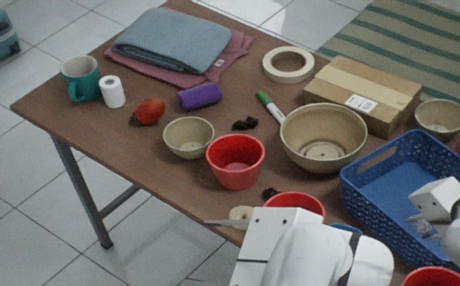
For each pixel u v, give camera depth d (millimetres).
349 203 1408
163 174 1522
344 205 1431
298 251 737
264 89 1673
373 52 2757
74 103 1677
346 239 758
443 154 1408
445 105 1538
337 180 1487
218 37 1723
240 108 1637
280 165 1522
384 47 2773
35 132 2581
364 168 1504
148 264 2194
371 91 1557
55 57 2843
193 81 1688
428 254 1255
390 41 2793
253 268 880
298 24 2896
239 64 1734
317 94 1562
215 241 2235
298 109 1486
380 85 1567
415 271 1234
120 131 1610
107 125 1625
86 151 1578
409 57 2729
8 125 2612
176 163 1540
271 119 1610
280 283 734
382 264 762
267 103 1621
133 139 1592
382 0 2956
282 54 1728
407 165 1496
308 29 2872
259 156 1459
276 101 1646
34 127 2598
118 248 2238
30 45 2899
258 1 3006
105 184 2408
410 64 2703
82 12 3021
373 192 1455
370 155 1391
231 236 1411
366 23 2867
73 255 2230
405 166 1494
